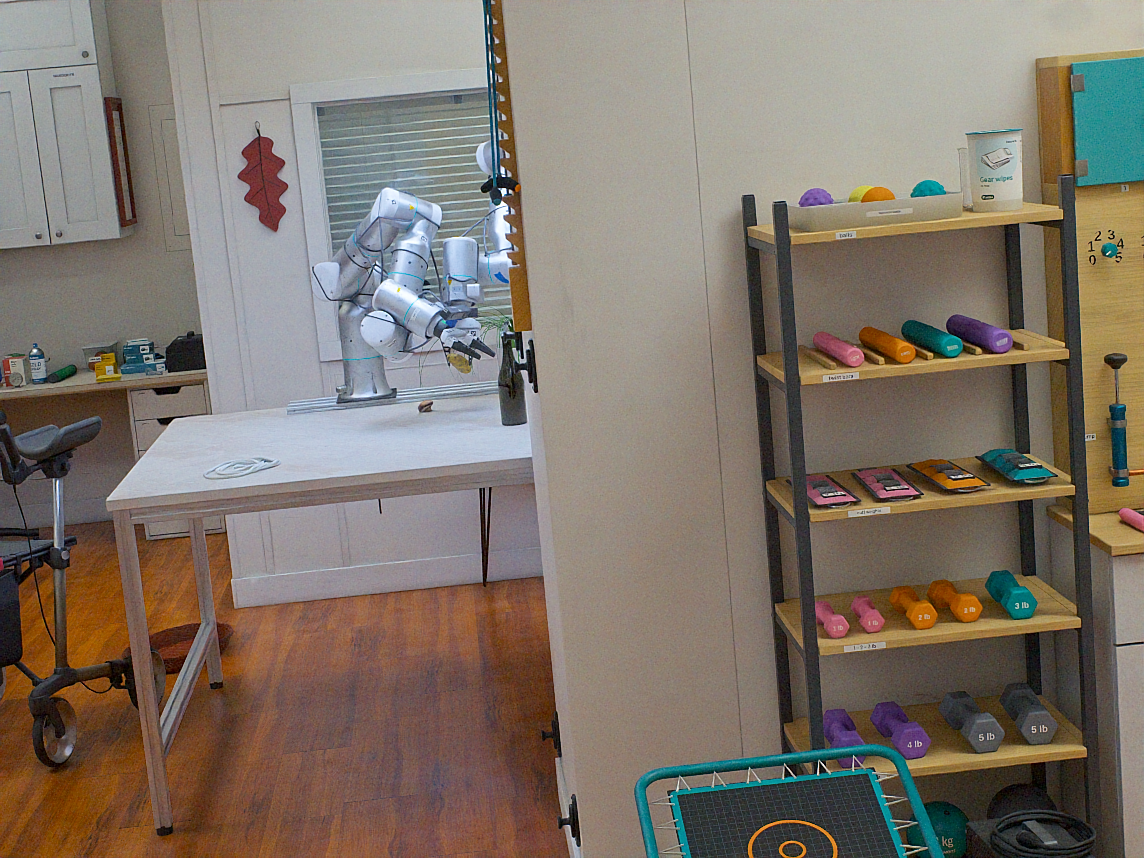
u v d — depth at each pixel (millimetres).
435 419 5271
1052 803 3734
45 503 8712
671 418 3773
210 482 4595
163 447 5210
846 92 3694
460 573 6895
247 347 6703
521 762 4931
